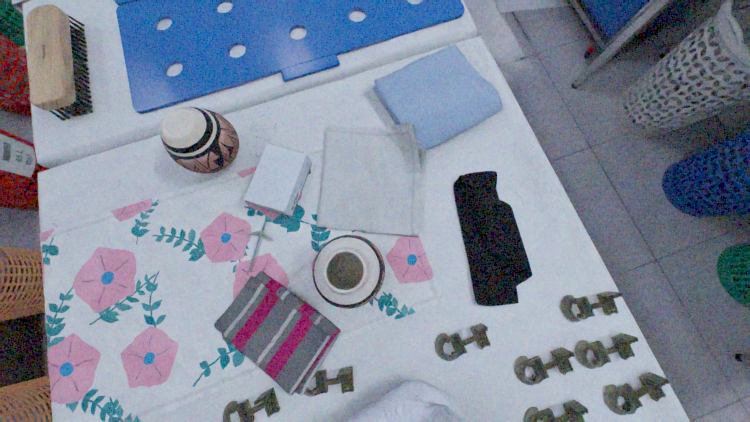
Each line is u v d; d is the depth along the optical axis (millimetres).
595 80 1410
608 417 333
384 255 376
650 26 1317
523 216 389
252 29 458
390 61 463
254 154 415
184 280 371
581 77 1332
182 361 348
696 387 1090
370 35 454
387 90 409
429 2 468
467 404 337
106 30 468
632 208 1256
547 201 395
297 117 429
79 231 388
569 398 338
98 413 336
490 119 426
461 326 357
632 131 1329
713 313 1152
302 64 443
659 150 1320
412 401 295
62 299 367
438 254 378
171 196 398
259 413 336
